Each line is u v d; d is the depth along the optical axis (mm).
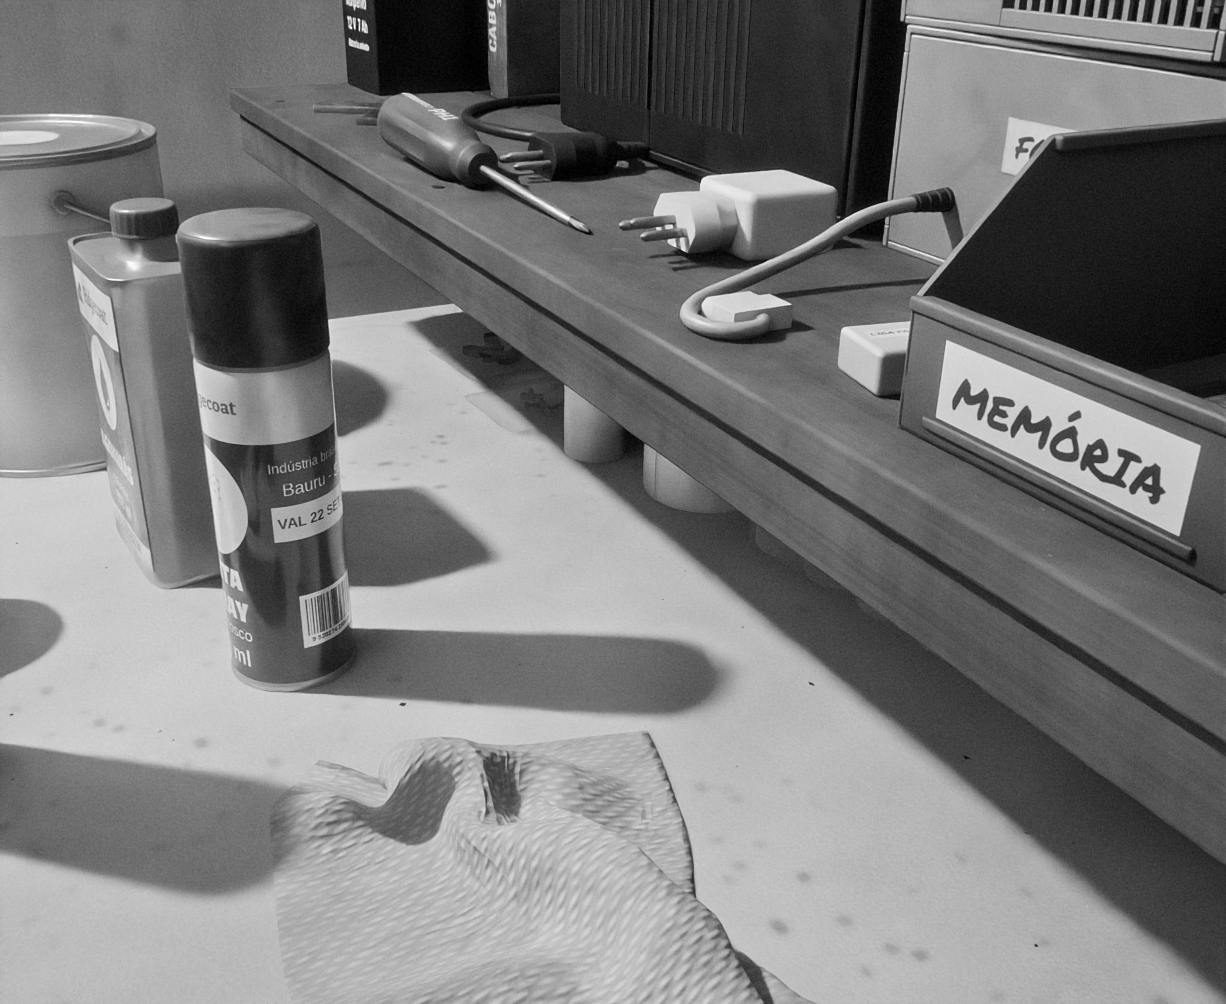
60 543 691
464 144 604
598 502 748
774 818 494
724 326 405
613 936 412
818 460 341
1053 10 421
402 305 1083
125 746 529
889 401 361
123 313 585
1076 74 420
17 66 881
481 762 477
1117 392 275
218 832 482
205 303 493
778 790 510
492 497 752
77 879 458
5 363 735
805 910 450
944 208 481
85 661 587
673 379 404
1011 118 448
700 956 396
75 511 727
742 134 580
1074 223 342
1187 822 260
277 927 438
